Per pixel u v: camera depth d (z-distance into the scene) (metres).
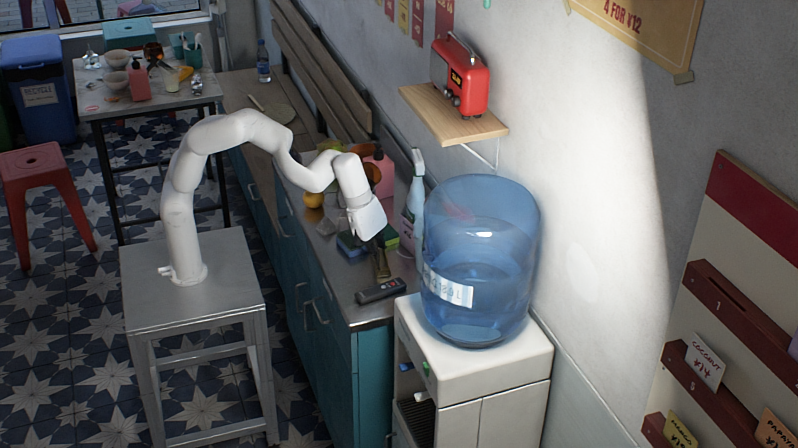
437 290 1.877
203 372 3.210
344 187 2.179
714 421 1.386
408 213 2.448
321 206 2.626
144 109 3.451
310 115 3.999
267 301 3.556
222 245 2.763
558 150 1.808
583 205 1.752
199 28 4.961
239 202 4.182
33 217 4.066
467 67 1.986
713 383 1.381
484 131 2.006
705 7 1.281
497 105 2.056
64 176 3.611
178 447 2.755
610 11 1.520
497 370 1.947
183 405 3.071
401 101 2.751
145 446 2.914
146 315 2.475
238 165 4.126
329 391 2.687
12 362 3.250
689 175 1.398
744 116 1.247
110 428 2.980
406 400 2.318
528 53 1.852
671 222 1.471
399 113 2.795
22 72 4.325
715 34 1.272
